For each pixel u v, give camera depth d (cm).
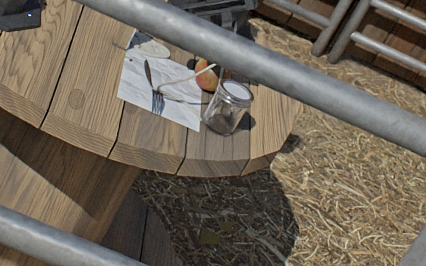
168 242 280.3
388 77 454.3
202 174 205.6
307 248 315.1
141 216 284.7
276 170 345.7
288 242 313.3
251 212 318.1
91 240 244.5
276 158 352.4
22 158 227.6
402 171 384.5
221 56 108.4
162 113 211.1
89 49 220.1
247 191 327.1
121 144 196.2
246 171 213.5
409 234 348.9
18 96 194.3
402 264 116.6
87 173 229.3
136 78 218.5
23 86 197.0
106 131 196.6
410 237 347.6
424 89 460.9
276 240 310.7
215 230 302.0
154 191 304.9
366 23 443.3
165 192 306.9
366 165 376.1
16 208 231.5
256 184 332.9
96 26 230.1
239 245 300.4
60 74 210.3
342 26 444.1
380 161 384.2
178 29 107.6
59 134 195.3
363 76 443.2
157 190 306.0
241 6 209.2
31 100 194.2
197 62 227.3
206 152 206.1
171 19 107.5
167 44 237.9
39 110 194.1
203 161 203.7
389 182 373.6
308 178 350.6
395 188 371.8
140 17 107.0
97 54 219.8
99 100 204.8
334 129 389.6
